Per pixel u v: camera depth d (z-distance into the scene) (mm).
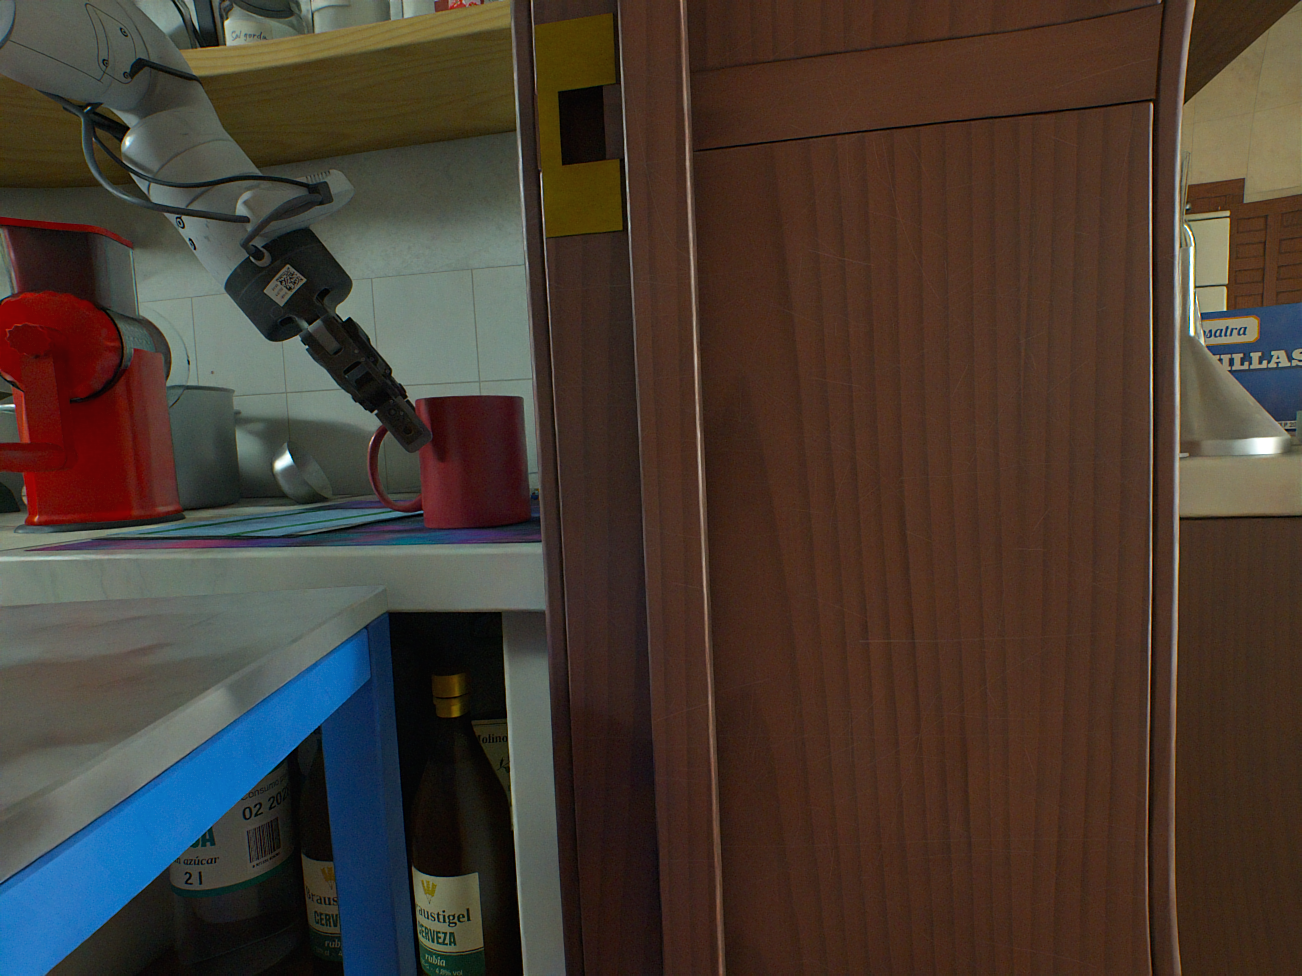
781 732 348
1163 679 320
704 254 336
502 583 469
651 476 338
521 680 505
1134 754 319
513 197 1035
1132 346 306
